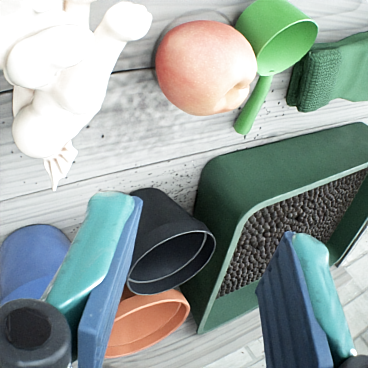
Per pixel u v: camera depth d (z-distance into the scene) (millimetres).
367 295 732
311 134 496
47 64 161
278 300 89
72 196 360
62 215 369
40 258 311
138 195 391
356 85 399
